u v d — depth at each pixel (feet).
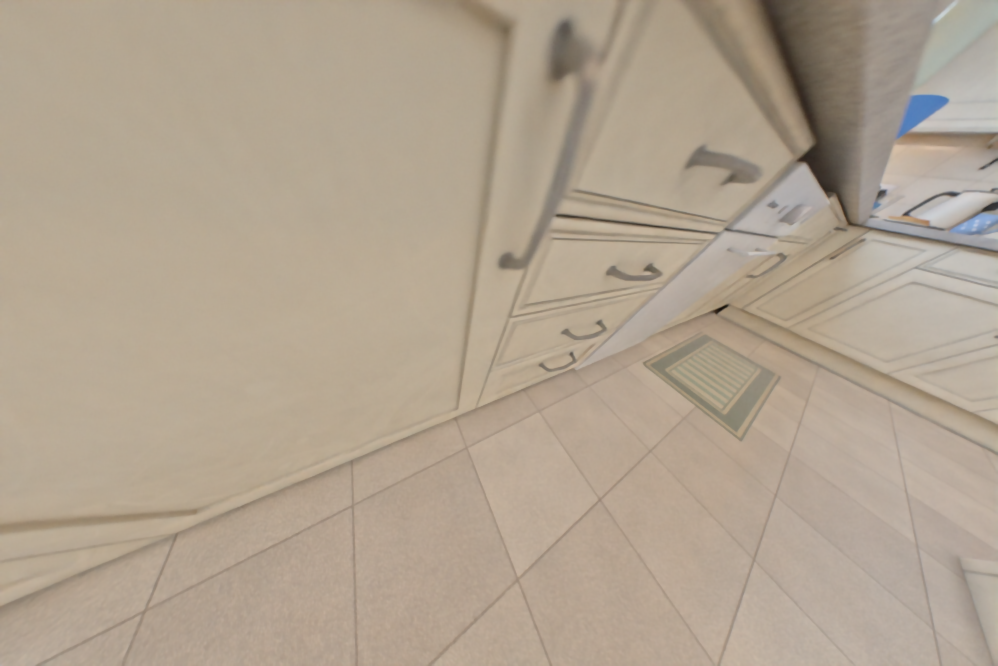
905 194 4.199
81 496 0.621
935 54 0.765
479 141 0.390
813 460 2.678
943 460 3.102
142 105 0.228
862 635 1.540
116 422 0.493
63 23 0.186
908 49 0.541
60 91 0.206
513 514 1.718
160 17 0.201
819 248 4.288
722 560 1.731
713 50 0.435
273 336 0.504
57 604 1.095
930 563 1.996
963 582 1.923
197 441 0.662
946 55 0.759
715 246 1.353
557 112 0.391
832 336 4.420
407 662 1.145
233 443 0.751
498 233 0.540
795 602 1.613
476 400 1.699
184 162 0.267
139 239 0.298
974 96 3.242
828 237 4.173
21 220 0.248
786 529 1.999
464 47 0.297
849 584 1.760
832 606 1.634
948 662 1.513
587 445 2.289
